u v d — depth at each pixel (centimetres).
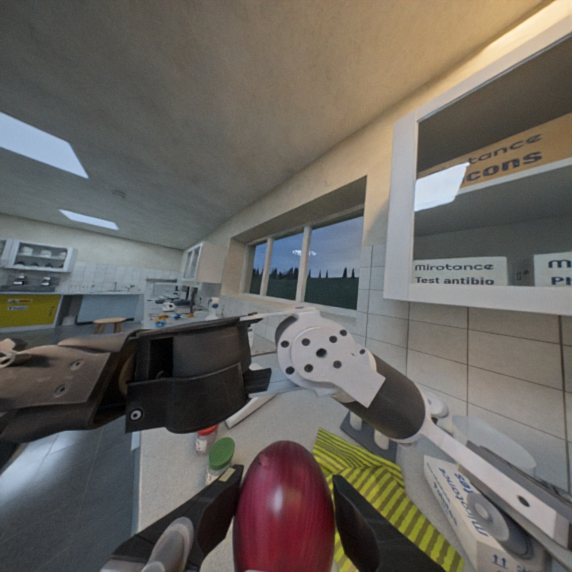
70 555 53.6
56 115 88.1
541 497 5.8
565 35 23.9
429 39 52.9
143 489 28.0
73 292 286.7
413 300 32.0
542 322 37.2
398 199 37.1
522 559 5.5
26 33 58.1
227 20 52.0
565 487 32.4
